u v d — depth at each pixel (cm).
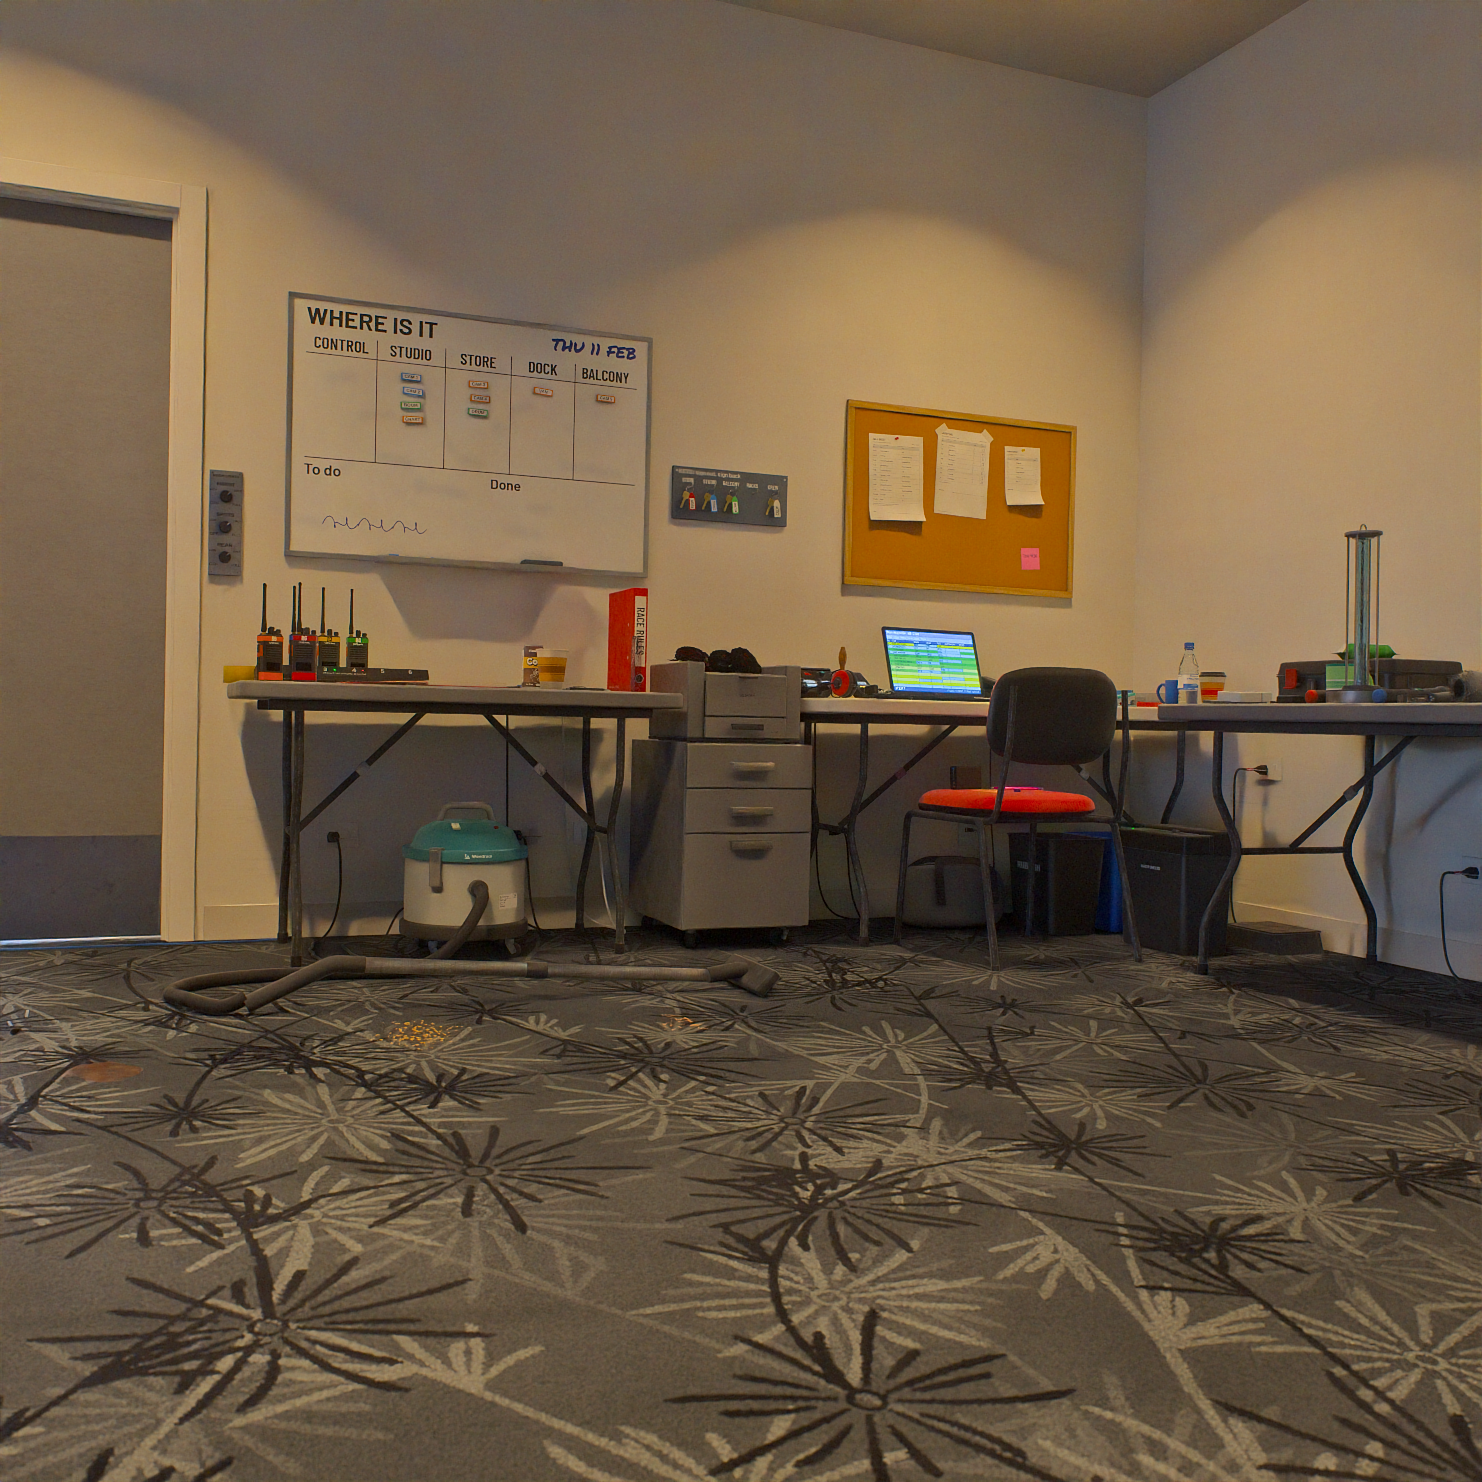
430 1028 303.9
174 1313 157.9
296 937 372.2
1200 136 503.8
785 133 476.0
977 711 435.4
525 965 335.4
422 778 435.8
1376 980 390.2
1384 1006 353.0
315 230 420.4
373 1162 212.5
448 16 433.5
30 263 397.3
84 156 396.9
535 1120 236.5
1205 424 499.1
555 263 447.7
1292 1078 277.1
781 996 348.2
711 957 403.2
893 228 492.0
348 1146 220.0
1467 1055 300.6
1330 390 446.3
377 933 430.6
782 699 424.5
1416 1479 128.6
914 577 496.8
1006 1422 137.4
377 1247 178.7
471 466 437.8
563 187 448.1
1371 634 429.9
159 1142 219.9
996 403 509.0
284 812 401.1
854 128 485.5
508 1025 308.6
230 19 410.3
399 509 430.0
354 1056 277.7
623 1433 133.6
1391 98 425.9
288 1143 220.9
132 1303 160.3
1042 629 518.5
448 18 433.5
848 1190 204.7
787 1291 167.8
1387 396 425.6
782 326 477.2
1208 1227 192.8
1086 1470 128.9
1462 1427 138.5
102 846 407.5
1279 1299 168.8
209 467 410.9
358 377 424.6
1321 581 448.6
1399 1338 158.6
